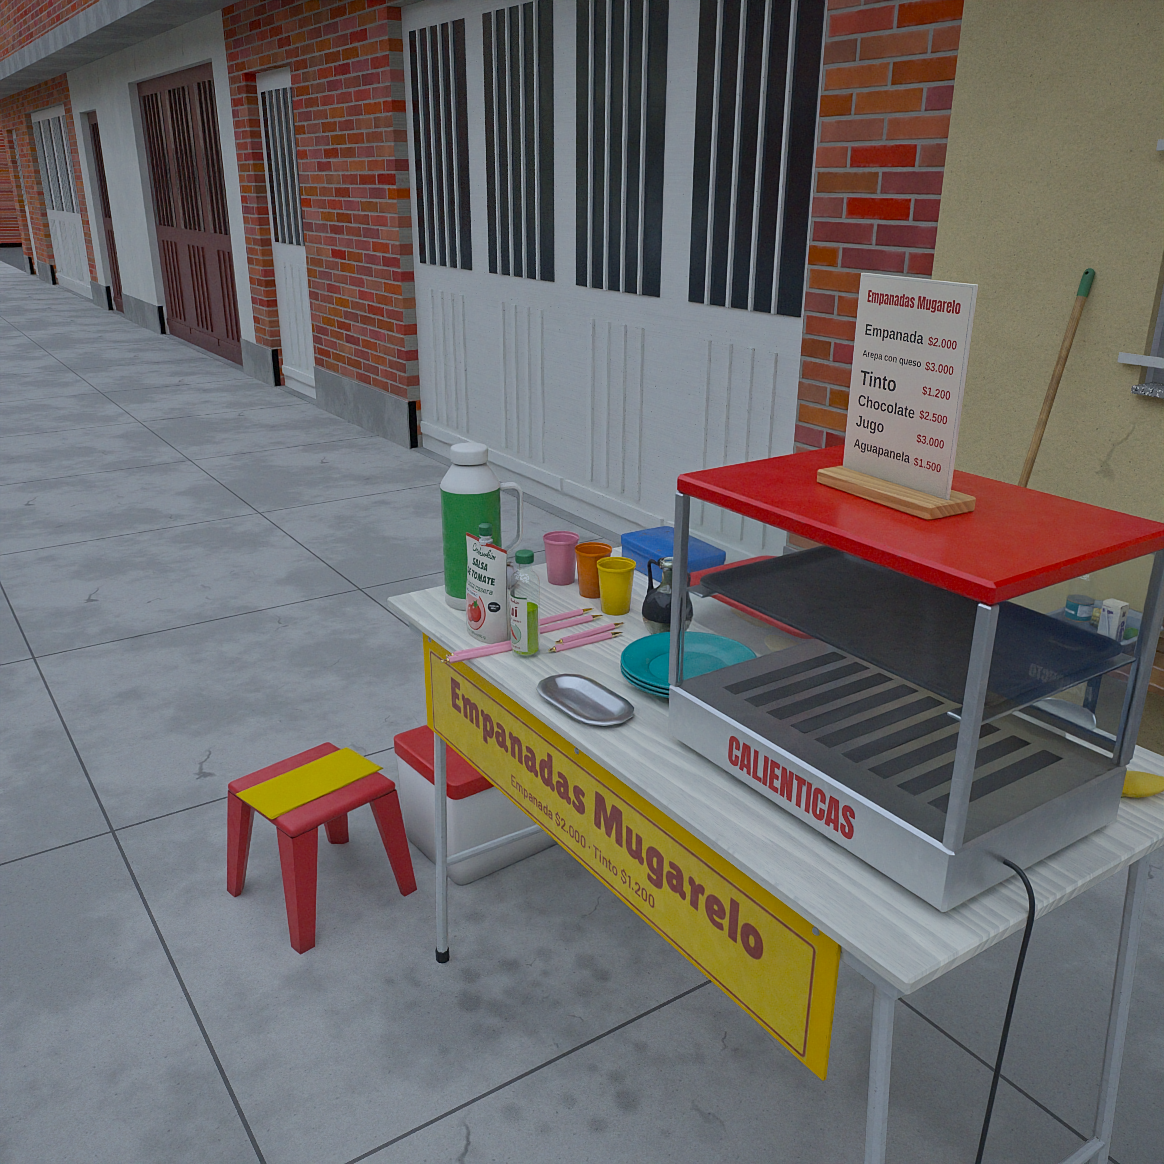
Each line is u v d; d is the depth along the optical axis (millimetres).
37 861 2480
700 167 3845
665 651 1604
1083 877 1125
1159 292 2537
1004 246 2829
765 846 1176
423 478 5641
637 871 1376
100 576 4247
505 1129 1785
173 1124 1793
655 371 4306
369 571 4309
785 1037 1181
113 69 10250
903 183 3053
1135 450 2643
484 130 5028
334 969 2145
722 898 1229
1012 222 2797
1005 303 2859
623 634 1720
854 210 3217
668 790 1283
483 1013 2033
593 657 1638
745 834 1197
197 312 9764
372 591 4101
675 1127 1790
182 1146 1752
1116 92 2511
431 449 6198
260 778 2293
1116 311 2614
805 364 3508
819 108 3352
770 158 3556
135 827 2611
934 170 2960
